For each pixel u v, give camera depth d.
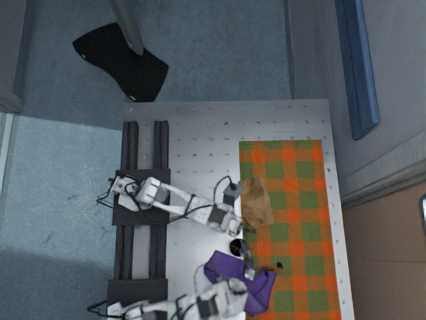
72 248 1.715
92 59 1.997
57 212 1.765
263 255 0.977
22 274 1.685
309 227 0.997
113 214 0.969
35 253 1.711
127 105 1.110
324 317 0.932
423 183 0.813
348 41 1.046
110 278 1.674
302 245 0.983
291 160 1.053
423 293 0.825
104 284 1.667
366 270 1.129
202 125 1.089
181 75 1.972
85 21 2.078
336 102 1.221
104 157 1.842
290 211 1.010
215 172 1.046
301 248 0.981
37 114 1.915
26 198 1.787
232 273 0.950
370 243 1.097
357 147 1.046
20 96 1.920
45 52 2.022
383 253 1.013
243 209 0.975
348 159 1.118
